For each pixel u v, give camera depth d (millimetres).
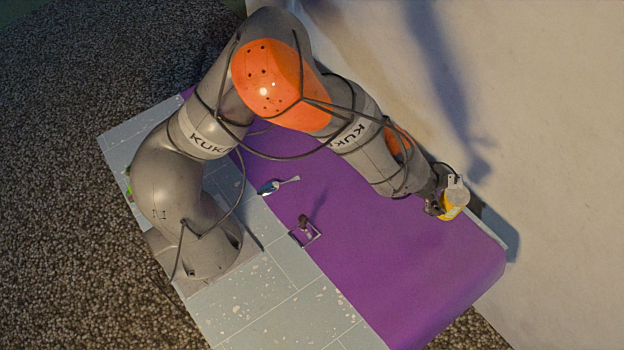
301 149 1472
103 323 1813
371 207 1329
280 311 1137
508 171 1242
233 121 760
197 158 867
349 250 1243
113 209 2193
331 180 1393
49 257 2014
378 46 1463
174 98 1645
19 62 3091
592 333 1214
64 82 2867
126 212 2182
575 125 944
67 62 3018
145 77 2839
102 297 1892
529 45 944
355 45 1576
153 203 871
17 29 3449
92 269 1980
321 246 1252
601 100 841
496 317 1716
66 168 2371
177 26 3206
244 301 1155
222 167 1434
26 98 2791
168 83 2788
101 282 1939
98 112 2649
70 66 2982
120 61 2970
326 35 1705
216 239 1121
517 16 926
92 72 2913
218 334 1098
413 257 1224
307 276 1198
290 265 1219
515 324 1612
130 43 3104
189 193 906
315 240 1264
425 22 1208
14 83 2918
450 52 1191
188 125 764
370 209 1325
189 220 953
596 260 1077
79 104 2708
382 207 1328
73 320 1813
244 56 630
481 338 1754
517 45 976
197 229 1019
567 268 1204
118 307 1864
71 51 3106
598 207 993
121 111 2644
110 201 2225
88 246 2057
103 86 2807
